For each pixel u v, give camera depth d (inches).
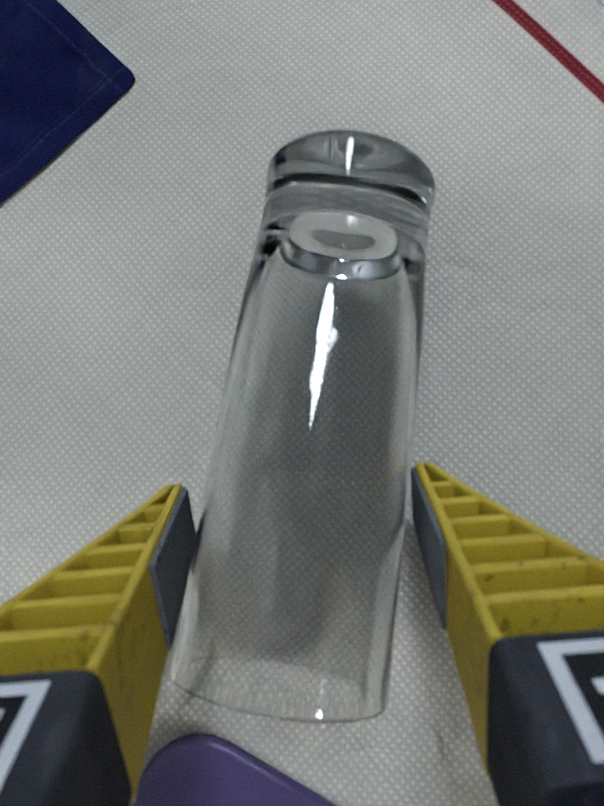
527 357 7.21
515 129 7.69
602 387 7.07
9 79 8.45
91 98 8.28
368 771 6.60
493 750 3.61
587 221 7.41
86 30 8.45
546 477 6.95
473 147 7.71
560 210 7.46
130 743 3.95
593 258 7.33
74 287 7.88
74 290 7.87
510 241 7.46
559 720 2.96
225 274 7.72
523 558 4.48
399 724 6.65
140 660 4.28
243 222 7.82
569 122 7.64
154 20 8.45
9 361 7.78
